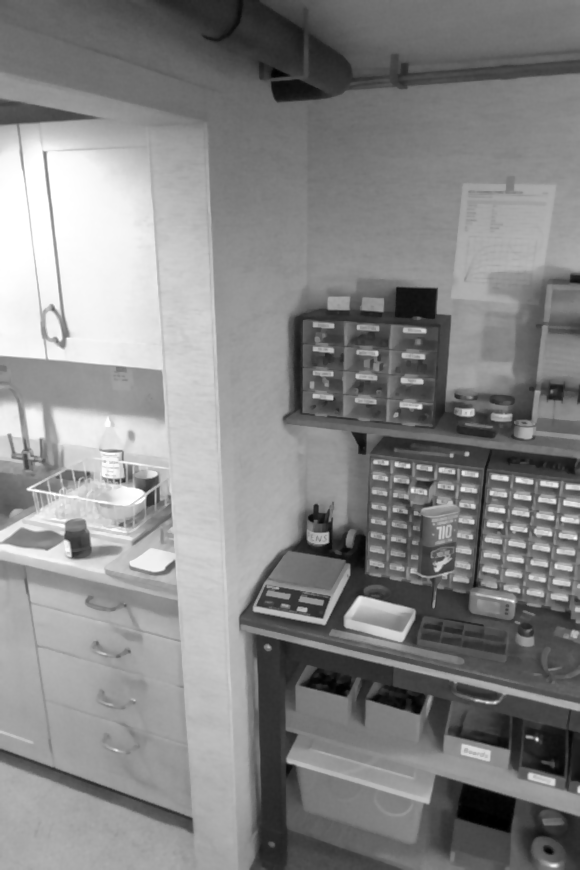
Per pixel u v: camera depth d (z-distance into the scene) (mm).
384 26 1265
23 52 835
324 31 1297
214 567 1577
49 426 2520
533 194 1592
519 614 1679
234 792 1781
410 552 1801
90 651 1955
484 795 1951
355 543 1932
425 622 1641
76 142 1758
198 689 1716
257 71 1446
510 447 1583
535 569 1709
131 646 1885
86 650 1960
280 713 1759
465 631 1607
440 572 1652
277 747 1796
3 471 2485
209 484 1511
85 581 1876
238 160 1412
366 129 1690
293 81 1493
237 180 1418
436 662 1503
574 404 1688
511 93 1548
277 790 1845
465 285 1712
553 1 1119
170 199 1338
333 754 1891
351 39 1359
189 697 1737
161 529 1888
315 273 1852
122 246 1809
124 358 1907
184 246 1357
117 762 2060
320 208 1793
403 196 1705
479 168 1620
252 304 1556
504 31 1305
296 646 1718
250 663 1801
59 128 1765
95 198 1796
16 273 1970
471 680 1479
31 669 2082
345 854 2001
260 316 1606
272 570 1875
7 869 1961
